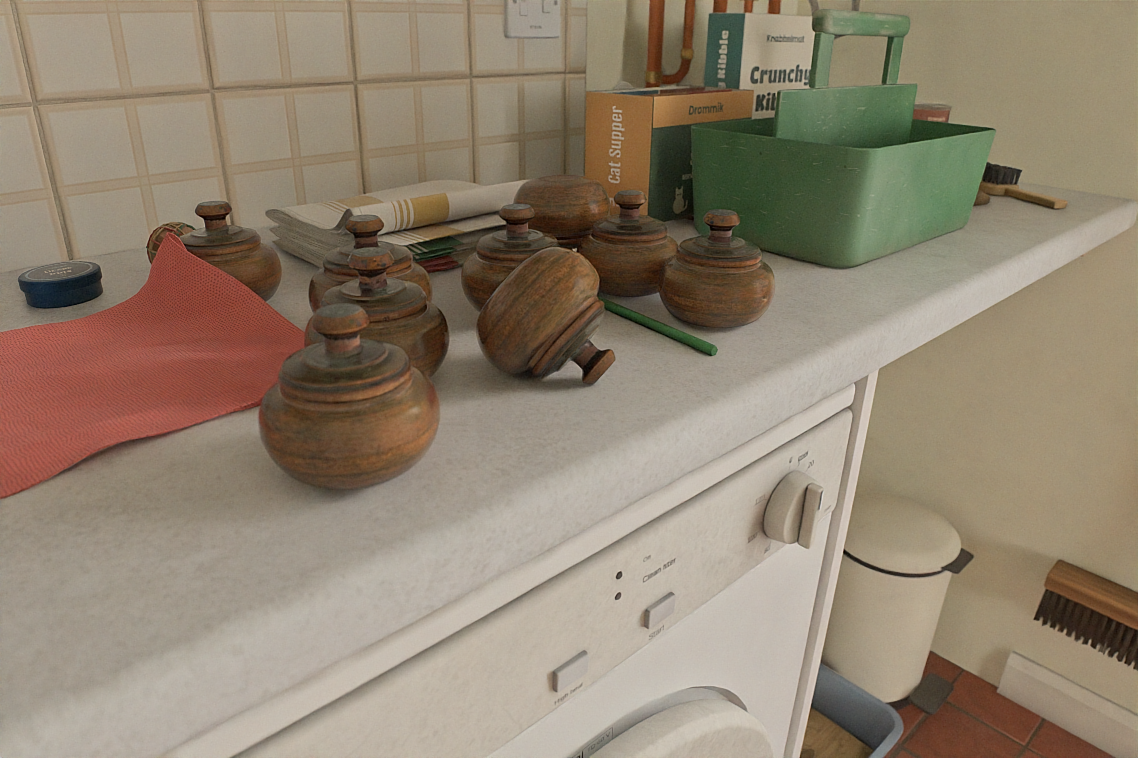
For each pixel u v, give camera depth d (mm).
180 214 760
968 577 1396
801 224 698
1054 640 1303
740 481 531
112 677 250
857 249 682
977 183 819
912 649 1300
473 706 408
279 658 286
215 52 733
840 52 1305
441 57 900
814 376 510
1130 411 1123
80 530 324
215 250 544
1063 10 1044
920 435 1393
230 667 272
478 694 408
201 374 467
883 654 1300
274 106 789
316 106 819
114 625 272
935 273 690
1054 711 1321
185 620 276
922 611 1264
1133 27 989
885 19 749
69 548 312
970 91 1168
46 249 688
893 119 837
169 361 485
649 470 412
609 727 541
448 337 458
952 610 1438
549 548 377
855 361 546
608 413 431
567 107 1054
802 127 721
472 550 339
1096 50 1029
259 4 746
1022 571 1315
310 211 707
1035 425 1234
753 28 924
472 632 392
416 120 905
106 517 333
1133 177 1039
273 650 283
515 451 391
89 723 242
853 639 1315
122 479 362
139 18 680
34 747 232
